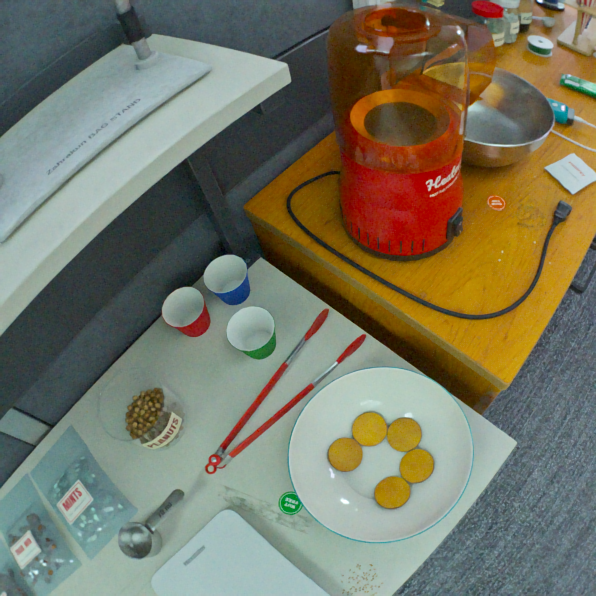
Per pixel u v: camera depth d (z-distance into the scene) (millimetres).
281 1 505
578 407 1188
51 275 246
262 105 312
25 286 234
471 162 631
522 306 537
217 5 444
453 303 558
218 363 641
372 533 446
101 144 268
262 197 705
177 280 696
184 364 649
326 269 661
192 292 654
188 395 623
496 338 523
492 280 563
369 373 525
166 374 646
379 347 611
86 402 644
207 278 660
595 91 712
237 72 295
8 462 590
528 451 1163
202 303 661
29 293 239
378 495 496
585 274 1403
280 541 503
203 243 694
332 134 755
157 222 592
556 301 530
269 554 480
